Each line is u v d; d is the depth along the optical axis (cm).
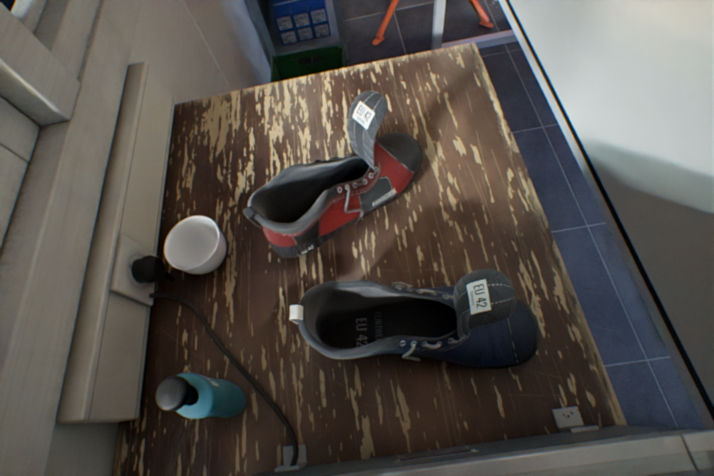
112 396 46.4
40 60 47.0
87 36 57.8
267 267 57.9
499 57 182.3
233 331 54.3
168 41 85.3
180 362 53.5
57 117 49.7
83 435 45.8
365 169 61.1
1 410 35.7
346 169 59.4
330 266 56.5
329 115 69.1
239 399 46.4
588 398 44.7
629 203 52.3
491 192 58.0
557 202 146.4
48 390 40.8
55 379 41.8
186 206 64.9
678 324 47.1
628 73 48.2
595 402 44.5
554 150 156.4
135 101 62.5
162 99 70.7
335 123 68.1
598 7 51.7
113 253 50.8
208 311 56.2
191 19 100.6
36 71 46.2
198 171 67.9
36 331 40.5
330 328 50.5
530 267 52.3
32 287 40.9
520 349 43.8
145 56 74.4
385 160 55.1
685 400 113.7
